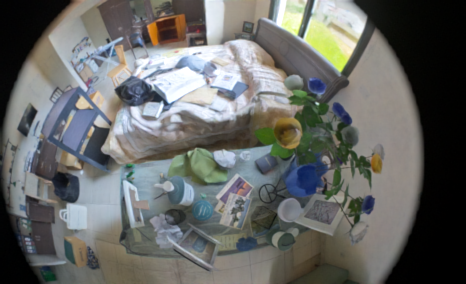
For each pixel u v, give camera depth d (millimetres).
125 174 644
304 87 1014
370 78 305
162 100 1062
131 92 1061
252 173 631
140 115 1097
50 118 566
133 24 2127
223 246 495
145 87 1129
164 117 1055
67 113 645
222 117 1078
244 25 1608
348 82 528
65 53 1160
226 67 1362
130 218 423
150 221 539
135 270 1019
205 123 1103
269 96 997
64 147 672
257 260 1079
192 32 1976
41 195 861
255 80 1091
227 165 614
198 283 997
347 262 522
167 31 2710
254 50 1302
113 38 2282
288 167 634
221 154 603
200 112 1060
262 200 572
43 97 1006
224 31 1828
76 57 1734
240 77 1281
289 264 1016
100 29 1847
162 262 1087
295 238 1129
